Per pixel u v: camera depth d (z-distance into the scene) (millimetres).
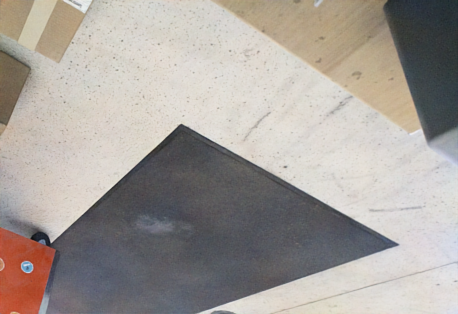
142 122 1585
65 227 2344
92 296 3085
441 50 199
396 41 226
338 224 1848
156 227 2154
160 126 1584
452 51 194
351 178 1613
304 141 1508
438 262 1942
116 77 1439
